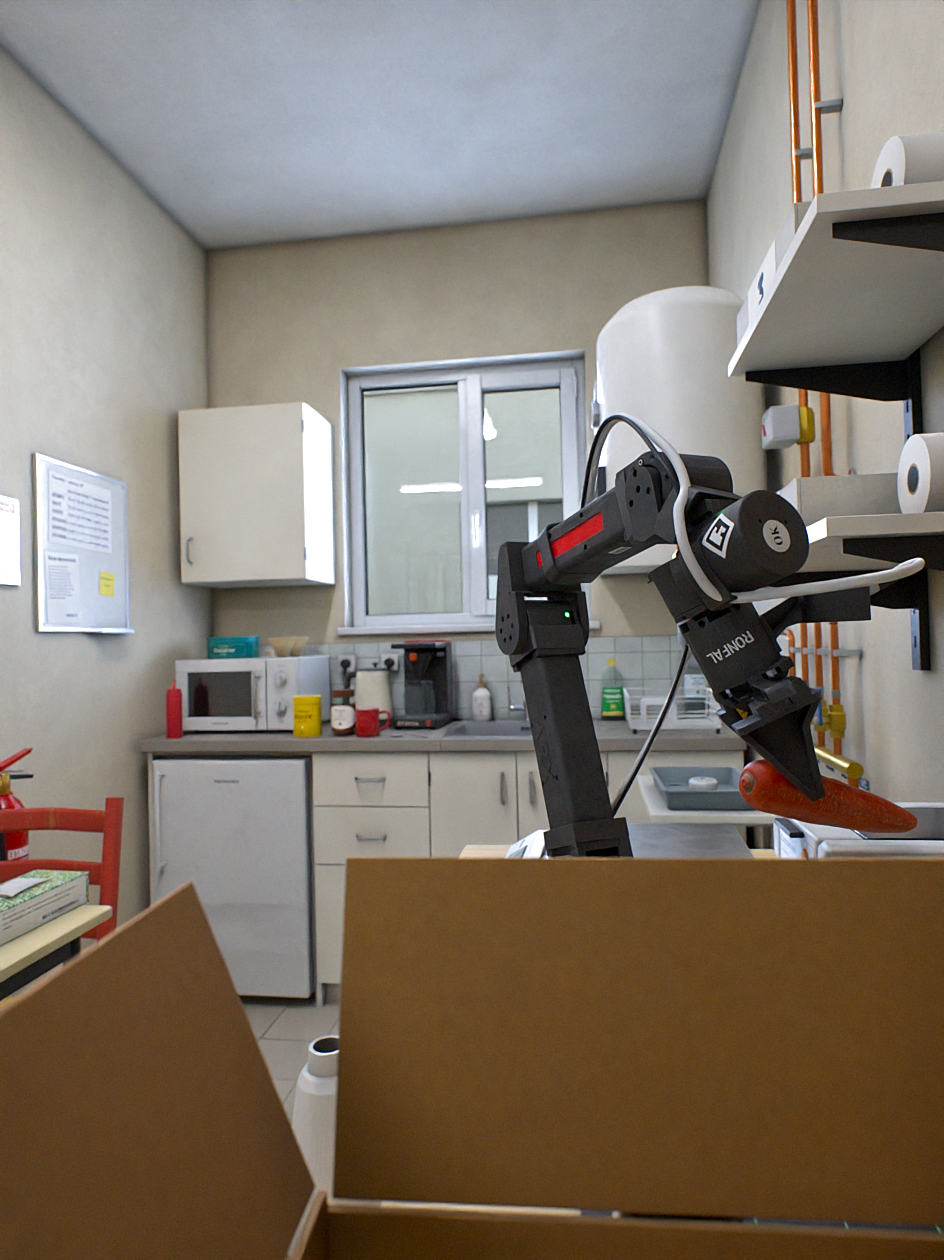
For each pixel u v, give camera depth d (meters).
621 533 0.641
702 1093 0.272
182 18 2.045
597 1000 0.283
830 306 0.942
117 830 1.723
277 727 2.725
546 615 0.792
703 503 0.550
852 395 1.146
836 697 1.398
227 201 2.894
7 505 2.080
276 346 3.198
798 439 1.532
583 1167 0.270
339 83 2.297
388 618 3.212
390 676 3.102
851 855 0.677
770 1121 0.268
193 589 3.072
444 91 2.341
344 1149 0.278
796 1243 0.256
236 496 2.874
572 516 0.712
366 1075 0.284
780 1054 0.273
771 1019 0.276
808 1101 0.268
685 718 2.691
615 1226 0.261
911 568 0.514
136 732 2.662
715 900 0.288
